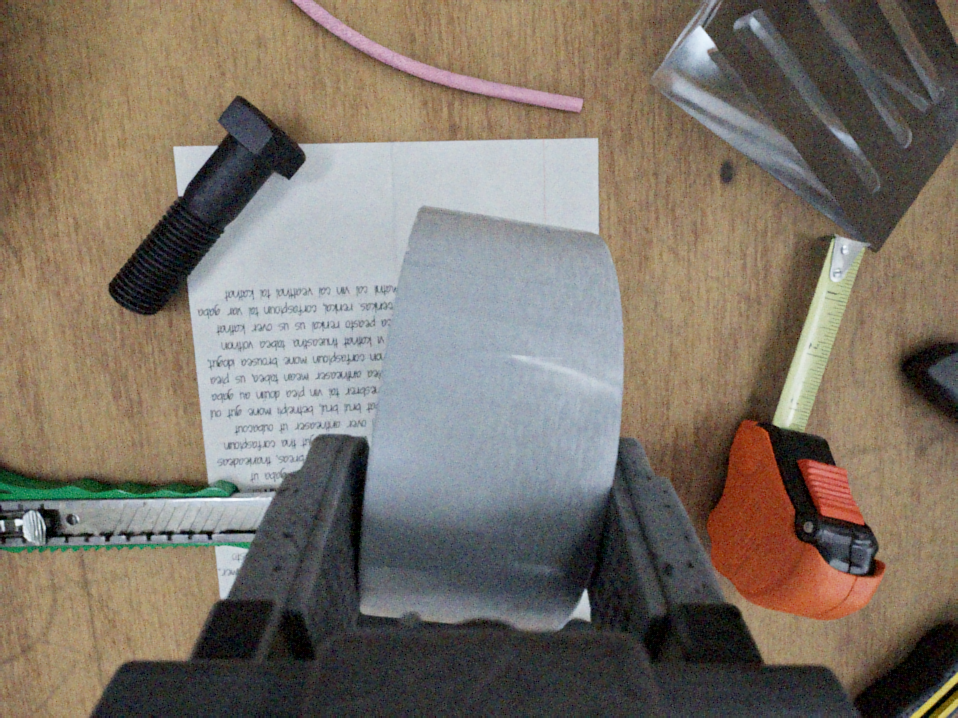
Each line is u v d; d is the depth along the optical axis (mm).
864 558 175
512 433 100
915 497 241
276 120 205
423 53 205
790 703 62
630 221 218
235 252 210
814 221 222
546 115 211
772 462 203
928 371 220
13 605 223
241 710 60
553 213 215
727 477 229
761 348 228
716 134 215
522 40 207
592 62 209
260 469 221
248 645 71
